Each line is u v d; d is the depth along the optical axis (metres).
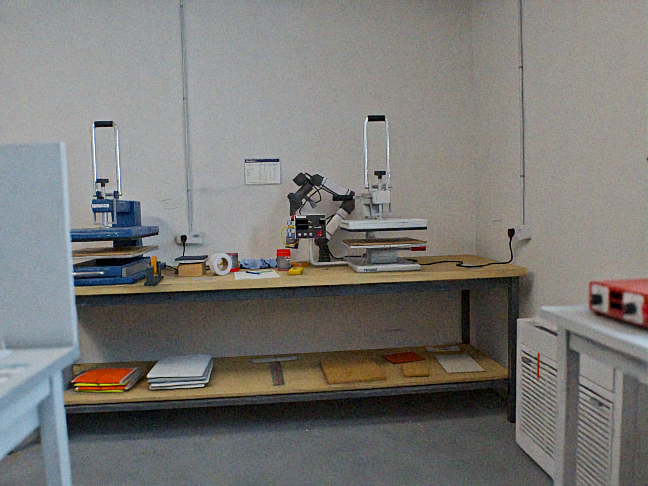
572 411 1.169
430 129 3.050
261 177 2.970
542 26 2.219
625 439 1.484
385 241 2.433
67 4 2.805
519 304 2.562
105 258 2.406
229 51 2.909
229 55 2.910
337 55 2.968
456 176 3.085
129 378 2.438
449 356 2.784
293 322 3.053
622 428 1.481
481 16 2.885
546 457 1.926
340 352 2.963
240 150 2.954
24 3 2.782
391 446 2.248
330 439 2.338
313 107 2.976
